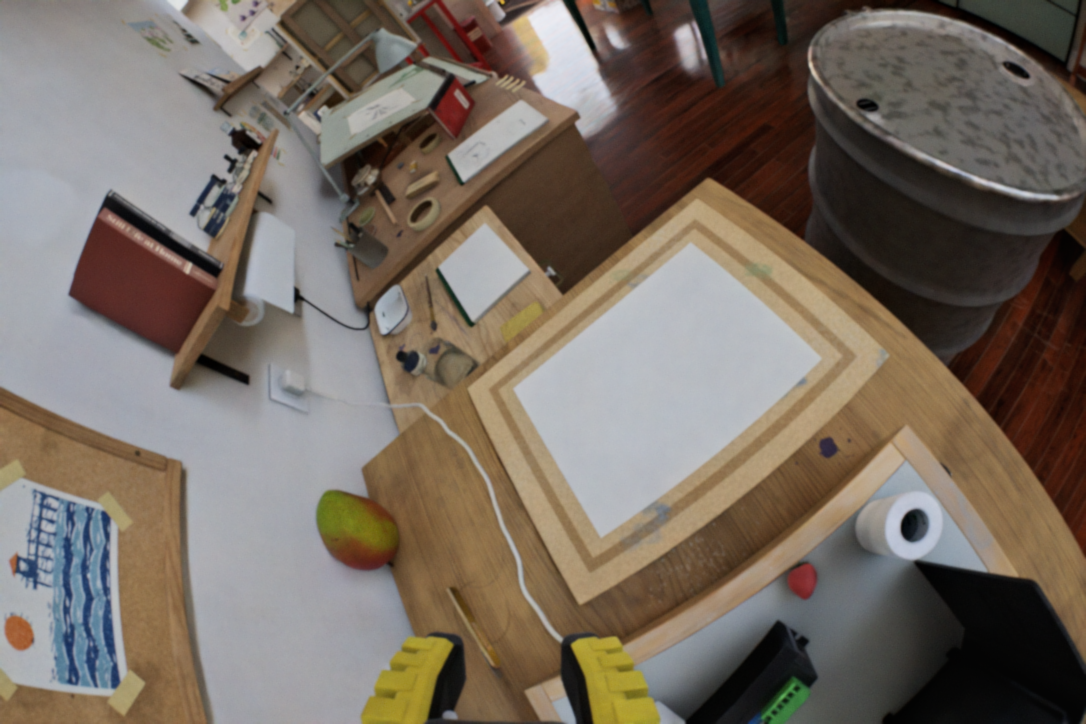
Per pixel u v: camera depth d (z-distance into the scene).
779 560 0.255
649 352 0.462
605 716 0.074
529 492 0.461
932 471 0.216
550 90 2.537
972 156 0.342
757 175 1.478
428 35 2.982
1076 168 0.216
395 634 0.456
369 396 0.856
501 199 1.049
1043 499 0.176
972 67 0.365
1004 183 0.286
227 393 0.494
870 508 0.218
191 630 0.233
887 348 0.337
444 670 0.096
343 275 1.147
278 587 0.365
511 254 0.855
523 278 0.820
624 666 0.098
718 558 0.346
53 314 0.251
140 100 0.574
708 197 0.526
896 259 0.570
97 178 0.388
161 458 0.317
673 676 0.249
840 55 0.529
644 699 0.079
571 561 0.403
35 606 0.097
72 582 0.145
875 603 0.200
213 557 0.316
